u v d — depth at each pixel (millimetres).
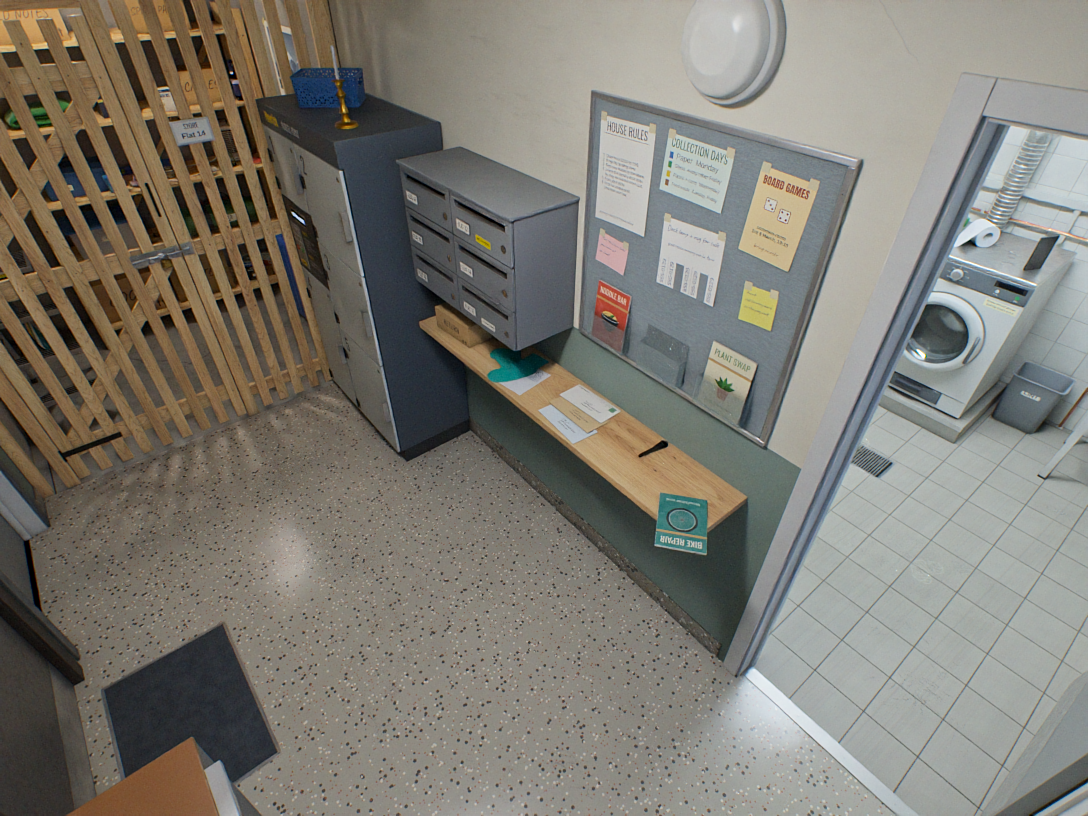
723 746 2125
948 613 2540
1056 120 953
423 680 2302
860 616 2527
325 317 3184
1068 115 940
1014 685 2302
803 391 1554
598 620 2504
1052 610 2555
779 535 1816
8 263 2456
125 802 1303
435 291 2408
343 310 2876
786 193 1357
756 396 1667
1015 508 2999
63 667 2206
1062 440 3396
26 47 2181
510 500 3017
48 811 1646
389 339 2731
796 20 1207
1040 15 929
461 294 2239
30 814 1554
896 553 2782
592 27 1612
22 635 2044
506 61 1936
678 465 1980
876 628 2484
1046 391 3263
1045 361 3425
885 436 3413
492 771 2057
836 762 2087
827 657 2385
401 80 2492
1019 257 3024
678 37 1426
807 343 1487
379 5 2392
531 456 2968
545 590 2614
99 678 2299
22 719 1760
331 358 3444
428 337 2871
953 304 3069
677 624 2492
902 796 2007
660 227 1692
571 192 1946
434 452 3285
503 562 2726
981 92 1013
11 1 2101
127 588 2608
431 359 2954
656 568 2473
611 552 2700
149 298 2856
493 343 2541
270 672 2322
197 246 2891
